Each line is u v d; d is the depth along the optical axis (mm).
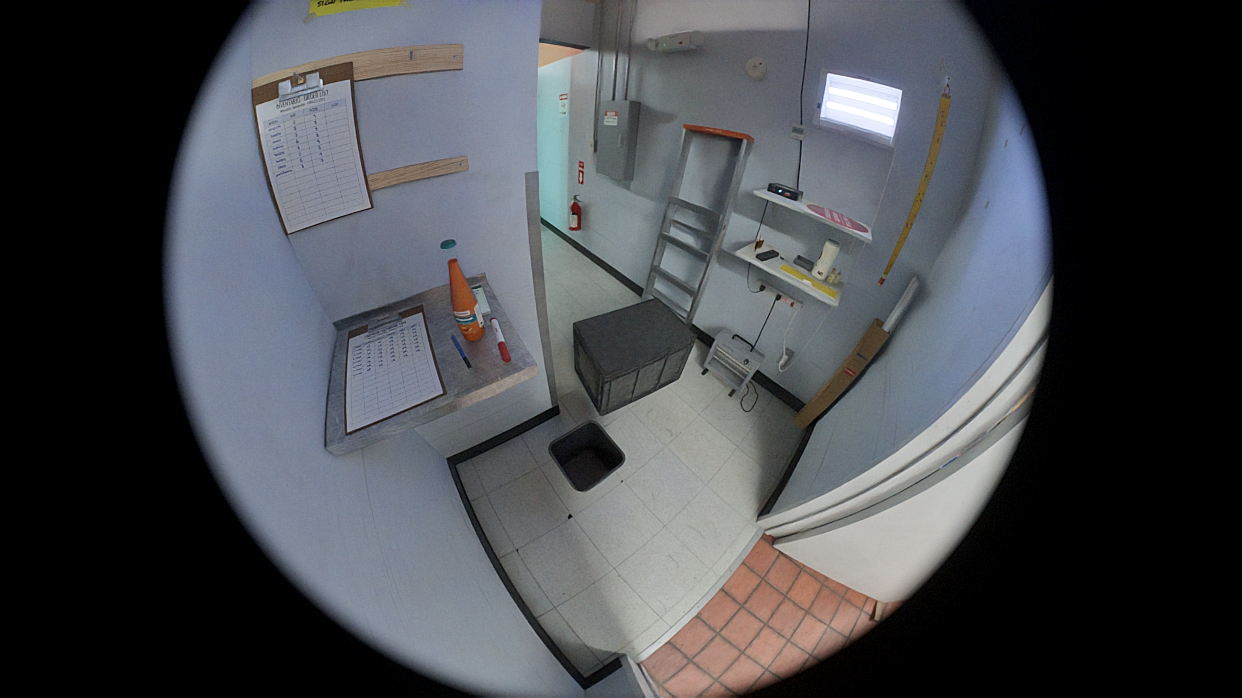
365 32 265
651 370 1351
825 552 473
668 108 1545
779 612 396
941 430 250
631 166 1944
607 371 1162
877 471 384
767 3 794
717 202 1502
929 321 511
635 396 1441
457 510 680
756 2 831
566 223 3120
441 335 532
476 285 710
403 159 454
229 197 144
